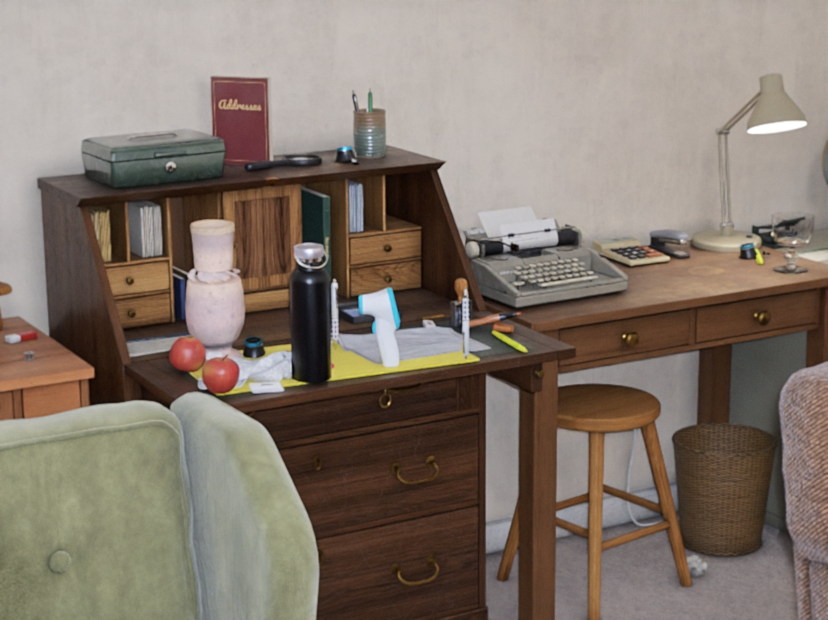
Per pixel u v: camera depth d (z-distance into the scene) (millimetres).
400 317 3721
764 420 4621
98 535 2128
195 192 3615
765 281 4124
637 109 4434
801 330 4207
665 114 4480
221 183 3626
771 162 4679
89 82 3737
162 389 3249
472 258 4050
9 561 2073
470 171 4236
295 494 2085
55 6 3668
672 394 4680
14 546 2075
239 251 3731
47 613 2097
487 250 4058
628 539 4150
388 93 4086
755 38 4568
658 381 4648
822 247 4562
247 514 2077
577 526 4133
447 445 3807
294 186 3764
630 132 4439
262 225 3744
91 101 3747
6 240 3721
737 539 4440
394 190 4035
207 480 2173
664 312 4001
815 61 4680
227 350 3399
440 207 3864
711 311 4058
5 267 3732
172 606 2181
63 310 3682
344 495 3708
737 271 4223
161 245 3678
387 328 3335
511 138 4273
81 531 2116
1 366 3379
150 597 2163
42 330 3800
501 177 4282
